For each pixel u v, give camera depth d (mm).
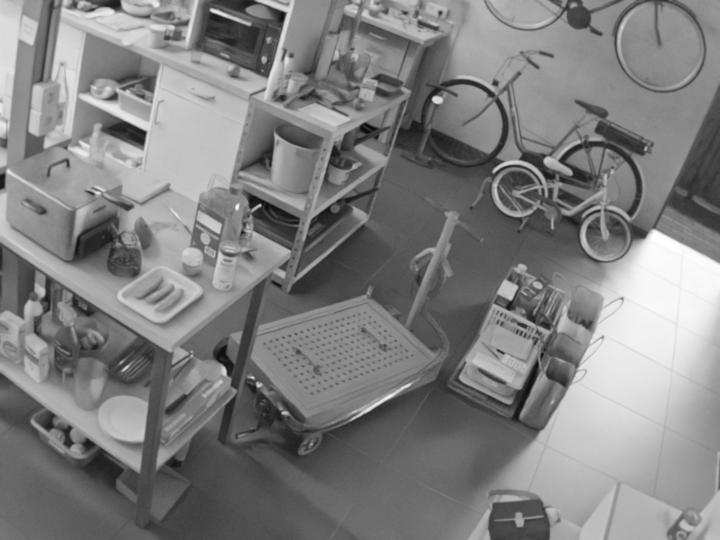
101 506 2433
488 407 3508
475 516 2909
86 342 2606
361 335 3417
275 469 2841
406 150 5834
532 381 3687
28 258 2057
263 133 3856
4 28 4079
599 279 4972
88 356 2563
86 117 4214
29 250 2057
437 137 5834
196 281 2180
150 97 4027
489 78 5851
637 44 5247
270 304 3717
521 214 5300
